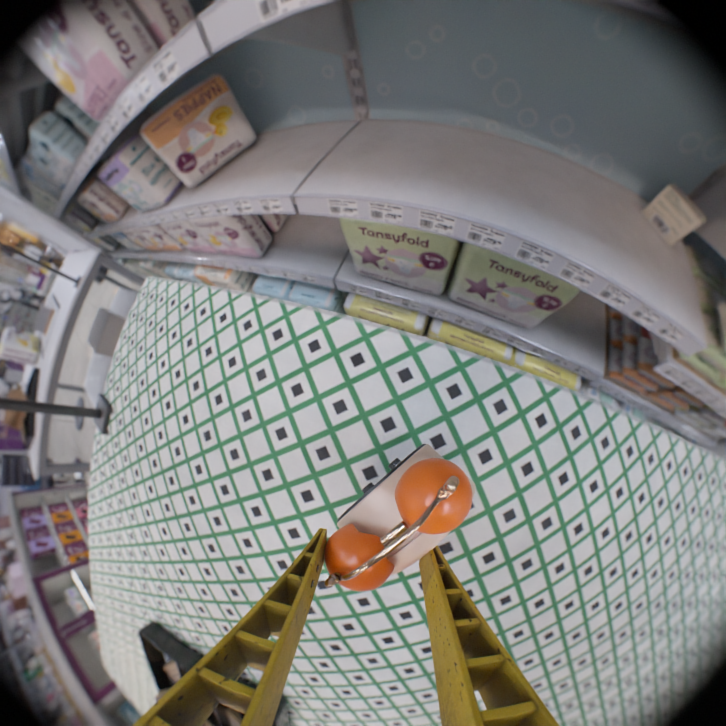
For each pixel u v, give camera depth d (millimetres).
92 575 214
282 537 179
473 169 300
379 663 127
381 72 266
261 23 68
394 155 339
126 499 225
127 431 247
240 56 233
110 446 253
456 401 179
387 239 432
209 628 161
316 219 735
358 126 395
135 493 223
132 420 248
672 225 166
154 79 106
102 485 244
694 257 176
